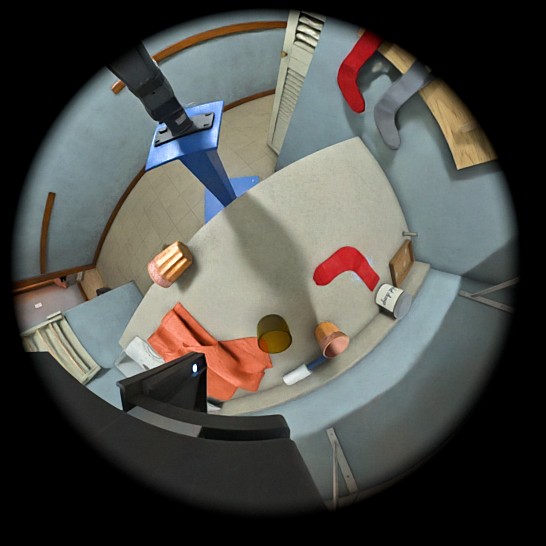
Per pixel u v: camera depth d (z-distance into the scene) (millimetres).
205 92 493
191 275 313
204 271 314
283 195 296
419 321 229
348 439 105
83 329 315
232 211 294
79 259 658
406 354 198
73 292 790
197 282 317
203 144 220
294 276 332
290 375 369
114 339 551
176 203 1072
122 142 403
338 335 277
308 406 278
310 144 505
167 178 1001
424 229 261
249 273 323
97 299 565
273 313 346
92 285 1068
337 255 325
